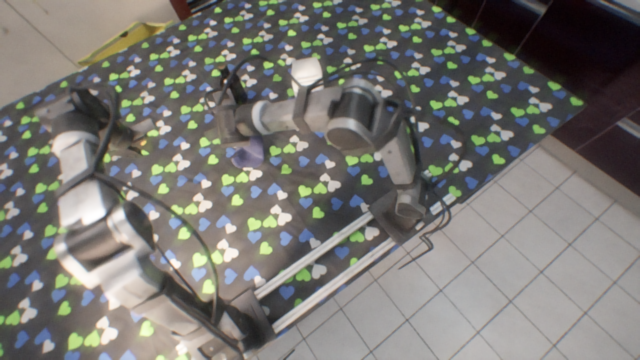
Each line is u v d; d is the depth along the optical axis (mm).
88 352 662
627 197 1504
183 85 1020
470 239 1538
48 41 1283
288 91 964
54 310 711
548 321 1343
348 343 1374
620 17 1104
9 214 846
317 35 1075
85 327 687
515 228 1543
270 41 1083
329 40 1057
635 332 1295
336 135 392
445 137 831
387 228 702
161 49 1119
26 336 690
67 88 434
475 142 815
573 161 1633
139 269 355
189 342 474
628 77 1187
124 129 556
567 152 1632
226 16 1175
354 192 780
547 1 1266
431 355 1324
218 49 1089
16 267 770
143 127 592
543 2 1280
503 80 904
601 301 1359
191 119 947
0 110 1046
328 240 708
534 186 1636
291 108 434
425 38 1017
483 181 762
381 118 410
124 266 354
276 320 657
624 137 1322
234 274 711
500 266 1466
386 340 1366
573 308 1357
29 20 1196
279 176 823
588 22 1191
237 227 765
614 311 1337
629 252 1442
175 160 879
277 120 444
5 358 672
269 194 800
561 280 1413
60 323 696
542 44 1381
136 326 678
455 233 1559
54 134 403
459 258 1500
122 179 866
